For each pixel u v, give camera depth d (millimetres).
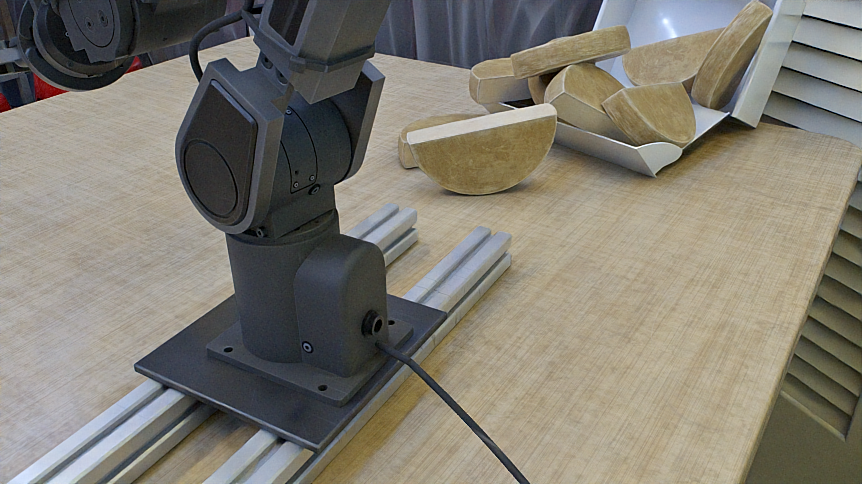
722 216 673
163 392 436
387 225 601
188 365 440
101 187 742
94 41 402
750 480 1144
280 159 370
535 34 3225
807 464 1033
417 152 682
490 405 460
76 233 659
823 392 987
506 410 456
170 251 629
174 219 680
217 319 480
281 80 343
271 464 379
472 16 3358
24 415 456
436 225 664
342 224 668
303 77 334
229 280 589
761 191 717
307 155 383
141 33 390
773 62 826
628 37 758
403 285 580
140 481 410
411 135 692
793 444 1048
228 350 448
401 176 755
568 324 533
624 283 578
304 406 408
